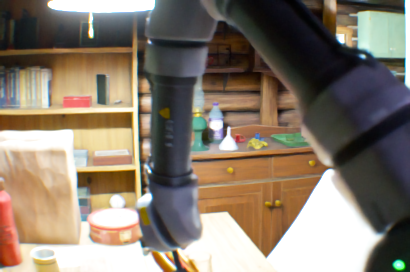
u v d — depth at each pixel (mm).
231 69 2491
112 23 2378
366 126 320
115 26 2386
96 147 2401
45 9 2232
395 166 302
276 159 2375
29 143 1187
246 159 2314
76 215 1326
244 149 2334
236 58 2688
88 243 1281
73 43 2309
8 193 1172
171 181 555
